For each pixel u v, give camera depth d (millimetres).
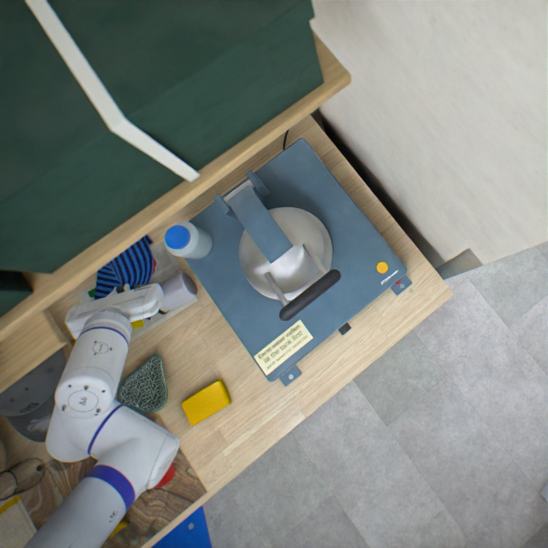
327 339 1384
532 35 413
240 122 550
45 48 425
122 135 422
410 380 2202
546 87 445
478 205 843
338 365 1367
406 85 758
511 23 427
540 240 703
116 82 417
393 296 1407
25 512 1296
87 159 420
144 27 428
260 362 1279
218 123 521
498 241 880
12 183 398
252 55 449
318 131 1524
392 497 2098
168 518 1287
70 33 428
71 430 1079
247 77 484
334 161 1501
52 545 887
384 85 854
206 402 1326
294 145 1411
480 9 454
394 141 1051
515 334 2238
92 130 407
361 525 2076
